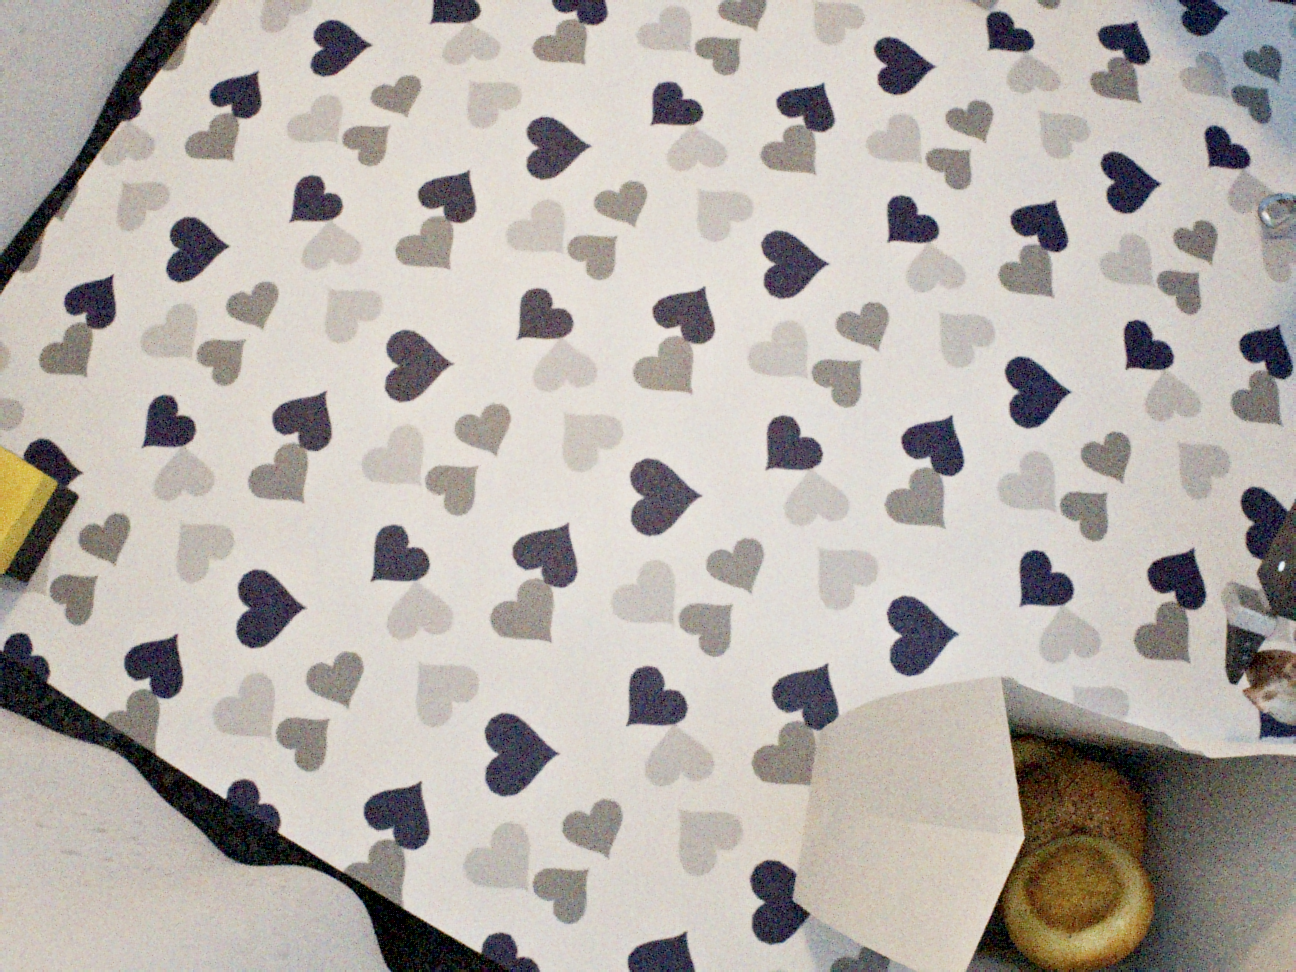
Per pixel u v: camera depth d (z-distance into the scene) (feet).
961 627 2.360
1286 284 2.535
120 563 2.380
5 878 1.376
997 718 1.253
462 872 2.251
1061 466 2.435
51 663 2.333
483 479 2.423
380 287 2.515
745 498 2.416
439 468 2.427
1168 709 2.324
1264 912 1.452
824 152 2.592
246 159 2.585
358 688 2.328
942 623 2.362
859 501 2.416
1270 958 1.431
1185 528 2.407
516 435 2.443
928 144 2.600
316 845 2.259
